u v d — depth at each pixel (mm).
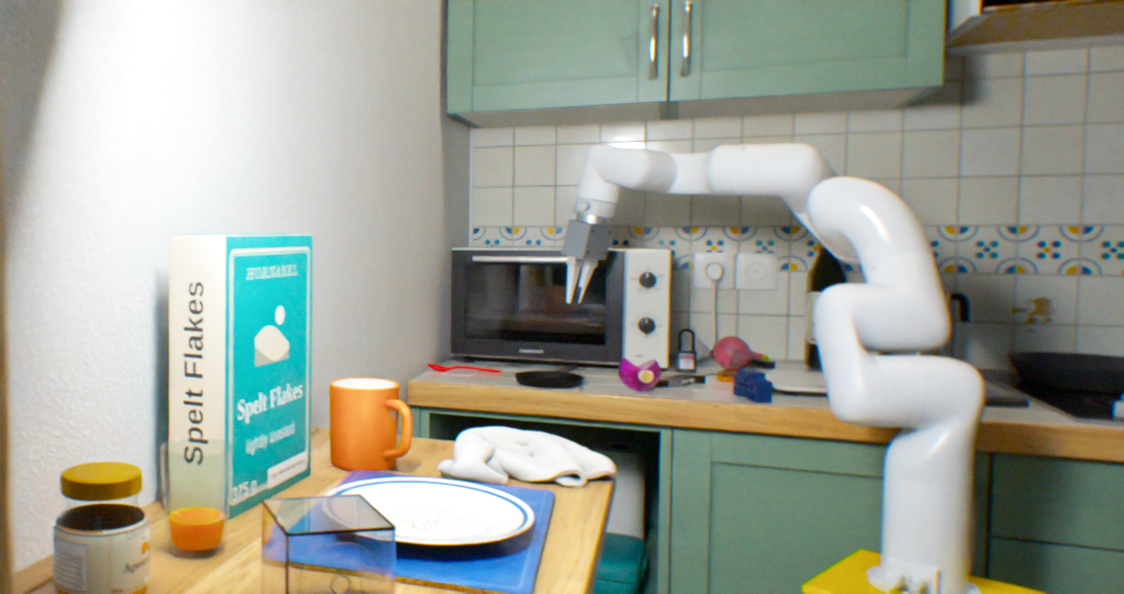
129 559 647
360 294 1523
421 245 1884
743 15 1757
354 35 1468
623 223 2155
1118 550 1355
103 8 827
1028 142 1833
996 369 1872
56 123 768
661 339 1822
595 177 1688
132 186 877
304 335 989
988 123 1858
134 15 874
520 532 760
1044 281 1832
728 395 1610
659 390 1660
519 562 738
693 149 2085
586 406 1628
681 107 1897
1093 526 1360
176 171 954
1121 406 1383
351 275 1478
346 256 1454
